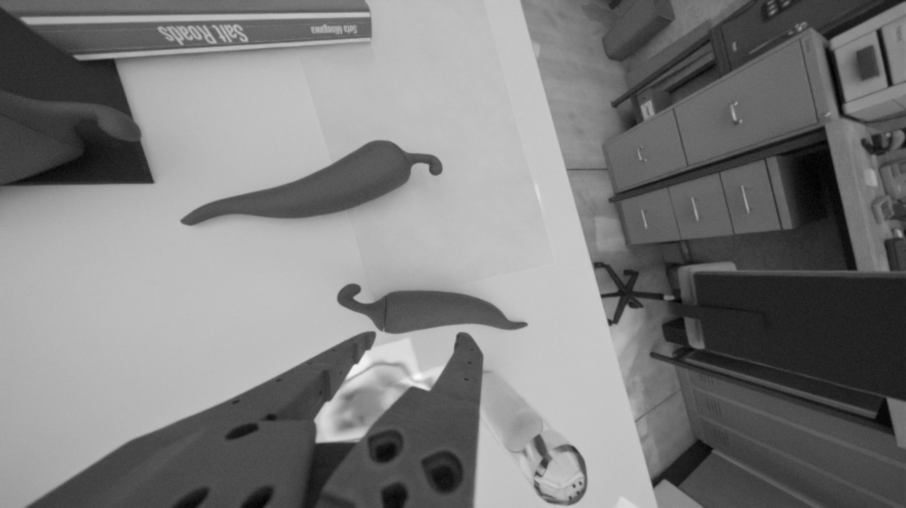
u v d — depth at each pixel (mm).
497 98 199
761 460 1219
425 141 170
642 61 1493
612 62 1488
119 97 109
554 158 221
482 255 181
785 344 596
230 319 121
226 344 120
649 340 1413
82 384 101
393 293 131
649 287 1454
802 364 573
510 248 191
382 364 148
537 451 101
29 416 95
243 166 129
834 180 983
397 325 118
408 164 134
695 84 1309
